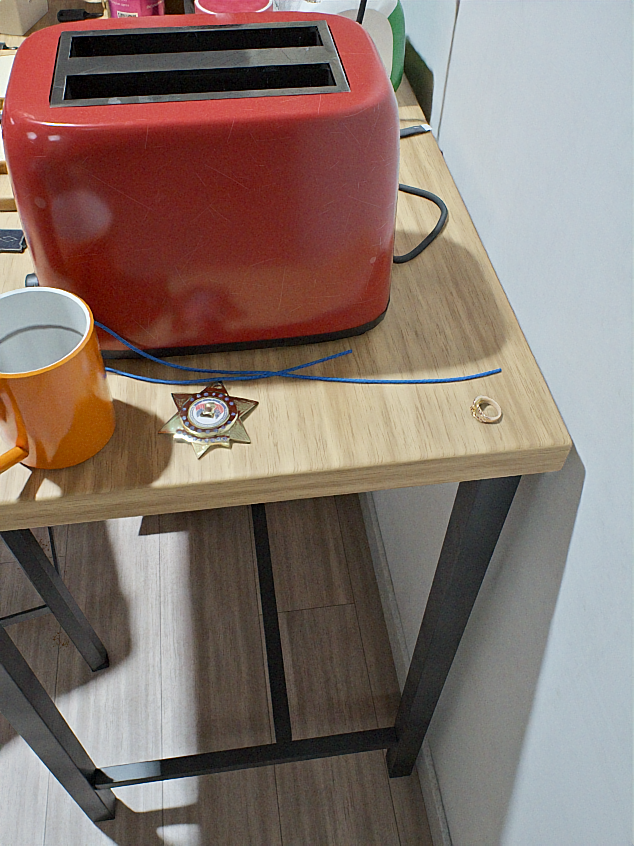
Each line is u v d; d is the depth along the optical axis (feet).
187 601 4.778
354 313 1.918
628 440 1.642
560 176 1.841
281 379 1.910
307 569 4.936
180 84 1.646
